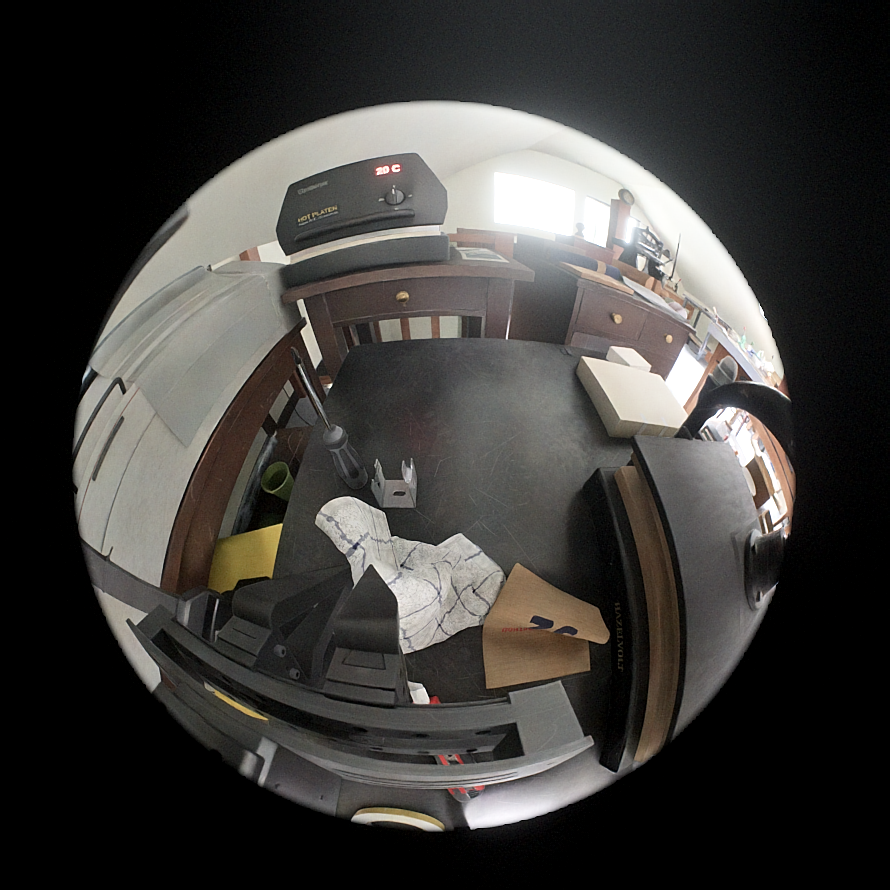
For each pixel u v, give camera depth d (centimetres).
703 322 197.0
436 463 33.9
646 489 19.3
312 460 35.3
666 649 11.2
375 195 28.7
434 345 52.6
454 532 28.3
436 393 42.3
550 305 65.8
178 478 23.8
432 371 46.3
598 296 47.0
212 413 31.7
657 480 16.9
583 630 15.9
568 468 32.4
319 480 33.2
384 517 24.8
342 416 40.4
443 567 19.9
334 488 32.3
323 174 20.5
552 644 19.2
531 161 119.8
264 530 43.6
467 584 22.1
